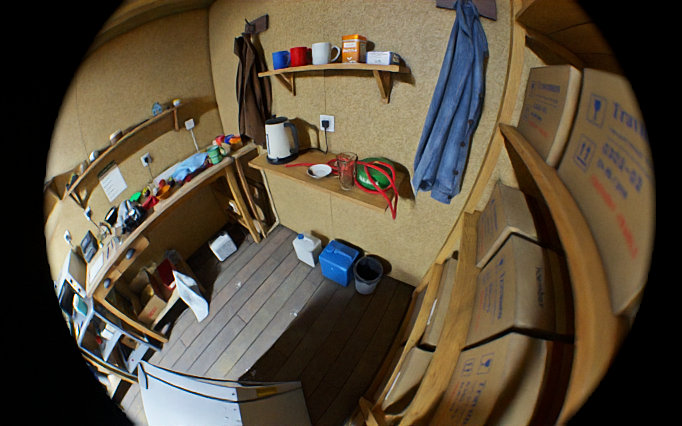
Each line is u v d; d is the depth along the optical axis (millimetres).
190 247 1462
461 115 475
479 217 654
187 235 1408
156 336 672
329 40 624
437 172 624
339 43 619
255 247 1655
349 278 1361
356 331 1134
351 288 1395
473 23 306
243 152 1198
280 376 845
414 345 650
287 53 659
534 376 107
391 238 1186
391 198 722
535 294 229
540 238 336
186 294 1011
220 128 1421
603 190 73
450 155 554
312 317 1204
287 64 699
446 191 701
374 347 1042
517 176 578
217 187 1557
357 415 592
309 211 1470
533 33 189
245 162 1529
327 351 1018
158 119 830
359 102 766
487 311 322
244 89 839
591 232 92
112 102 363
